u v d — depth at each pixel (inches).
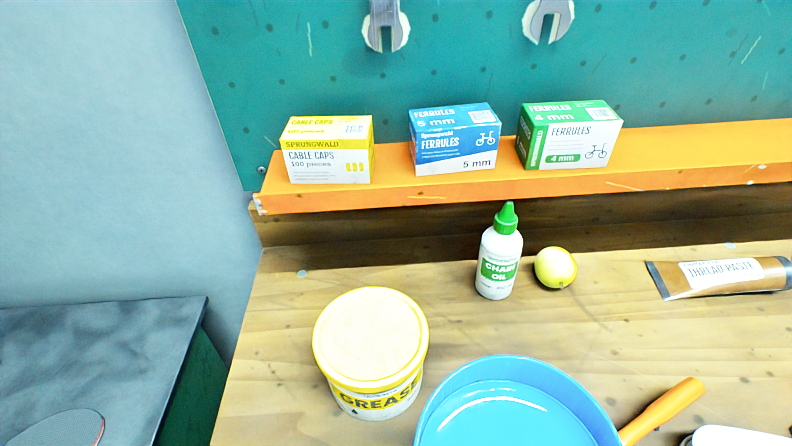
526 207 20.19
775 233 20.42
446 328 17.04
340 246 21.03
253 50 14.79
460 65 15.54
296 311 18.04
